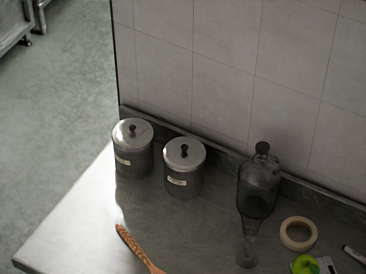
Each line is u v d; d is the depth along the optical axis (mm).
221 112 2291
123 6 2191
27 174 3518
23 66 4009
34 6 4026
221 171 2442
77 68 4004
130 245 2233
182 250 2238
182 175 2270
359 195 2230
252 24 1985
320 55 1940
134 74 2379
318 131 2134
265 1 1910
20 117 3761
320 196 2279
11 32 3923
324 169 2230
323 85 2005
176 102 2368
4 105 3815
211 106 2296
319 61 1955
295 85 2057
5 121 3742
